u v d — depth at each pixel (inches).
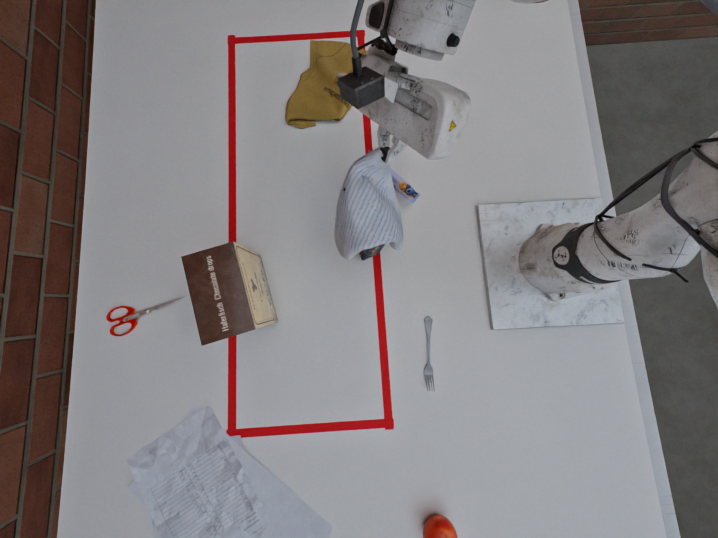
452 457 22.77
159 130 26.47
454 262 24.88
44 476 28.87
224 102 26.87
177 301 24.22
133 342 23.90
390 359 23.77
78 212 33.87
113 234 25.14
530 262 23.32
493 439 22.96
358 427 23.04
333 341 23.95
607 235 16.87
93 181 25.78
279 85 27.12
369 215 16.67
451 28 11.08
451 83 27.20
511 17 28.16
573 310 23.94
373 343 23.94
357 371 23.63
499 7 28.30
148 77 27.18
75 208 33.53
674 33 65.22
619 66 66.05
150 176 25.87
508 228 24.87
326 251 24.98
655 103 64.82
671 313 58.56
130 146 26.25
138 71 27.26
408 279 24.67
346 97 12.66
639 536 22.09
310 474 22.58
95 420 23.08
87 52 36.53
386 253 24.97
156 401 23.28
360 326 24.12
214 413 23.17
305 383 23.49
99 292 24.45
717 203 11.93
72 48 34.53
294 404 23.27
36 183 29.54
